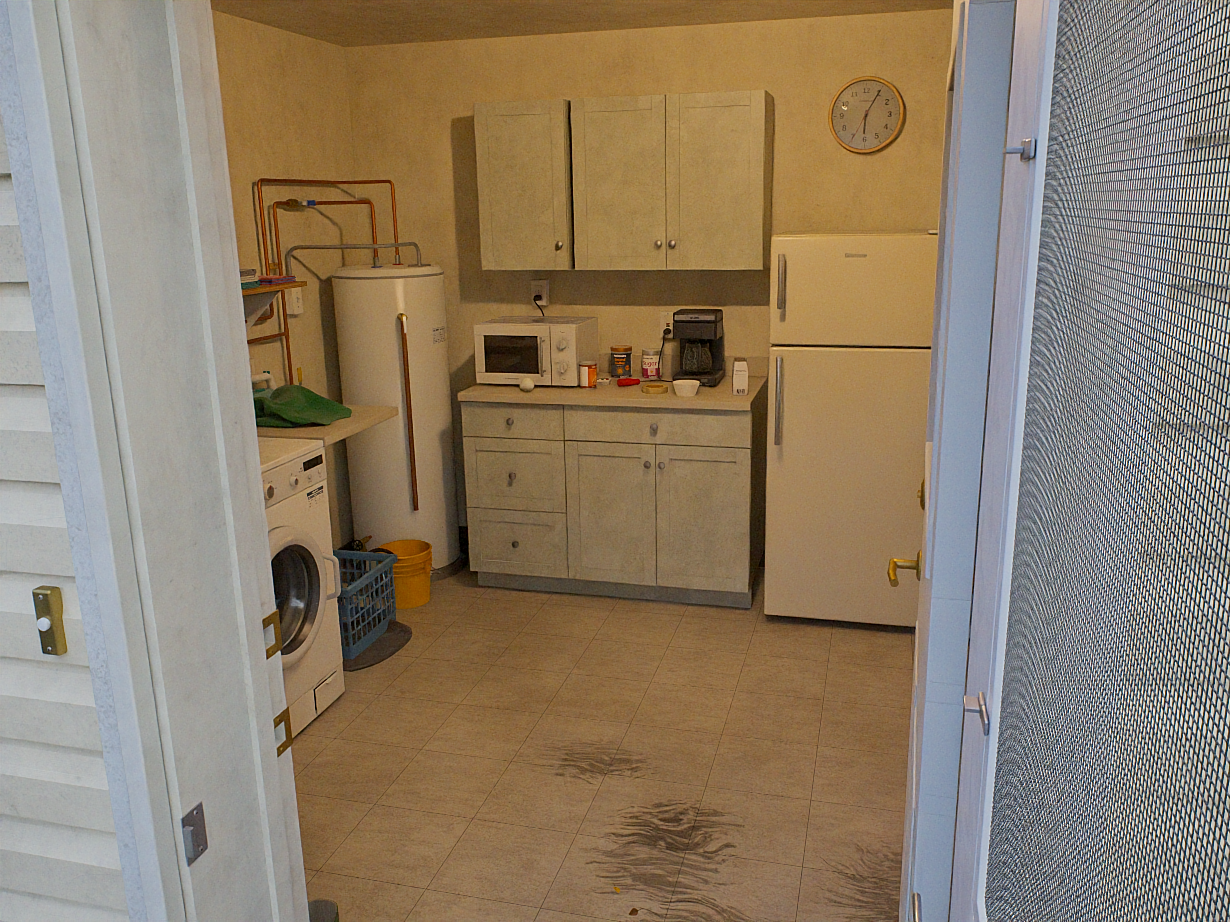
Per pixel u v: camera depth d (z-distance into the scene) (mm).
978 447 1103
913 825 1373
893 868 2560
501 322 4328
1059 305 544
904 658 3731
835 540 3897
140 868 1202
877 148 4089
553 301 4646
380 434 4396
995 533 730
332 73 4517
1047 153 609
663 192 4091
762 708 3381
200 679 1236
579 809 2834
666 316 4479
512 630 4040
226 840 1301
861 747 3129
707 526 4097
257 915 1377
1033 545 594
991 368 805
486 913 2424
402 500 4472
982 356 1079
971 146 1033
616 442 4116
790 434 3842
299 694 3232
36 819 1279
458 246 4700
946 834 1222
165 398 1152
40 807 1272
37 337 1094
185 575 1200
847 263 3638
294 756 3136
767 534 3962
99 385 1070
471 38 4430
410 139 4634
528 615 4185
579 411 4112
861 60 4068
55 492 1158
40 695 1228
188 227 1178
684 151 4038
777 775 2985
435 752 3145
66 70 1010
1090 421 453
